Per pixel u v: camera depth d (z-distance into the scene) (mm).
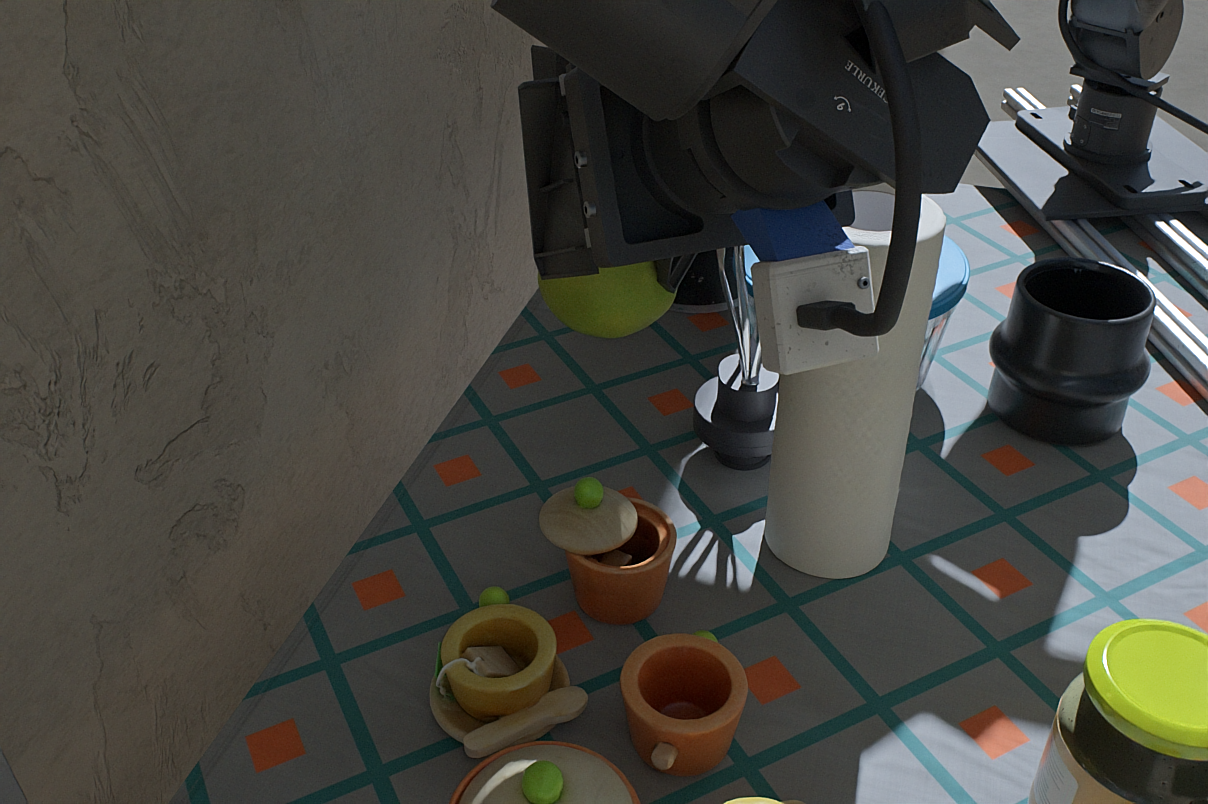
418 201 871
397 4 787
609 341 804
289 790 509
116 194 554
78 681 588
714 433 661
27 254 506
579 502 568
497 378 769
